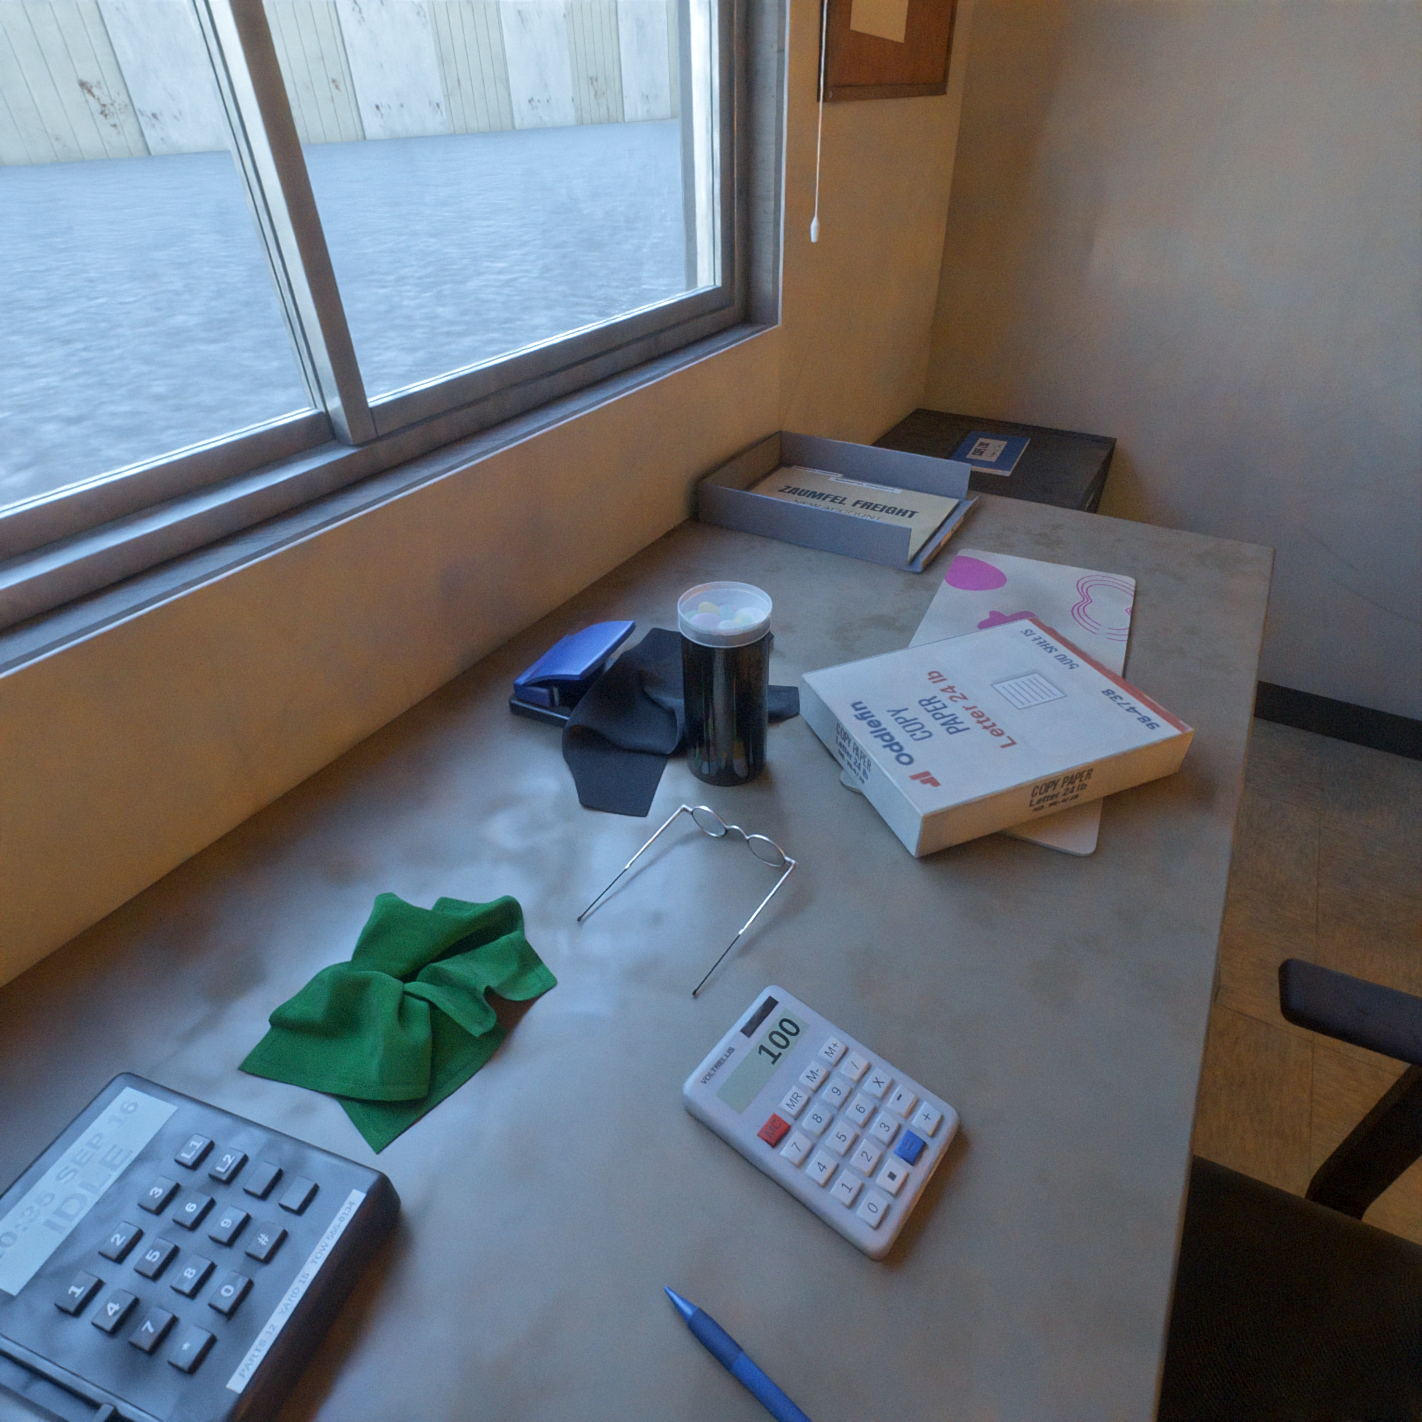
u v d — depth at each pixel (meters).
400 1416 0.405
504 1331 0.432
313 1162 0.463
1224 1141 1.223
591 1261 0.457
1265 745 1.941
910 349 1.856
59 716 0.587
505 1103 0.529
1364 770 1.866
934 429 1.889
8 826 0.580
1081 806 0.729
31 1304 0.410
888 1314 0.435
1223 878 0.667
